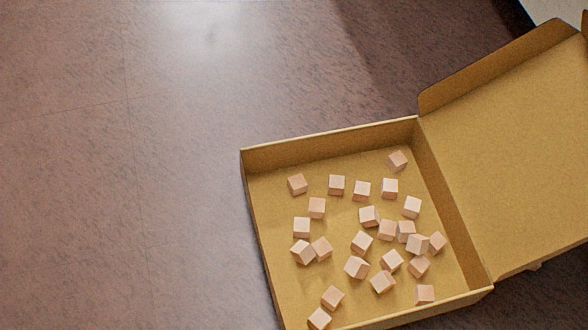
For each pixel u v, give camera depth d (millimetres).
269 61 1054
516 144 805
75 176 898
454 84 845
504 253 764
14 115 956
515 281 845
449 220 862
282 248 852
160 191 893
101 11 1104
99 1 1120
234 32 1090
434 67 1073
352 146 931
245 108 991
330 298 790
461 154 847
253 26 1101
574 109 773
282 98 1008
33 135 936
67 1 1116
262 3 1139
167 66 1034
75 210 866
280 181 915
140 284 809
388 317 726
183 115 976
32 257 819
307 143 885
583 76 780
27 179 889
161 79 1016
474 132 847
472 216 806
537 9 997
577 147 755
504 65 833
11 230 839
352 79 1042
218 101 996
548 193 758
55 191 881
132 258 830
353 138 910
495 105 842
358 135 906
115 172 907
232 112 985
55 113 963
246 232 865
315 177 922
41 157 913
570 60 798
